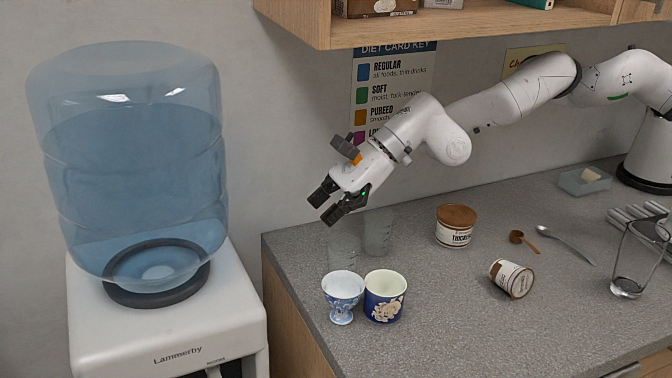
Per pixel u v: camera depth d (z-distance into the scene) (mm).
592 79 1046
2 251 1021
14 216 1000
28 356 1150
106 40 927
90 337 828
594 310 1058
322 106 1172
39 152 966
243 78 1065
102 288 927
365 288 991
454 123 999
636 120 1680
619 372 1006
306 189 1259
